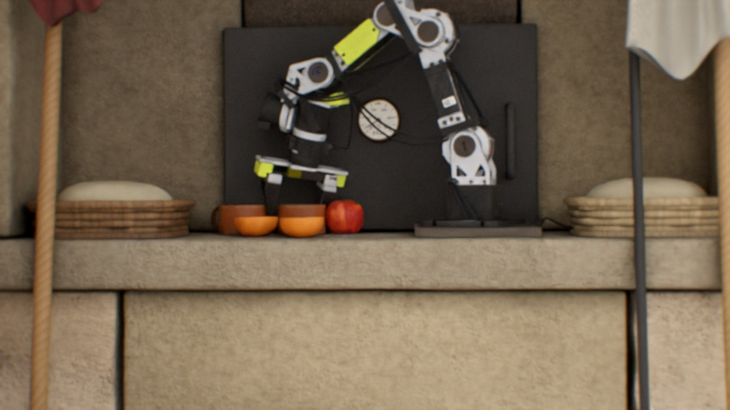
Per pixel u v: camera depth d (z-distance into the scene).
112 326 1.898
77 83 2.180
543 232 2.087
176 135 2.169
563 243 1.814
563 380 1.854
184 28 2.166
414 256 1.828
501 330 1.861
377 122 2.107
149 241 1.860
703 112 2.105
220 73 2.163
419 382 1.869
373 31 1.978
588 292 1.852
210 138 2.164
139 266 1.856
